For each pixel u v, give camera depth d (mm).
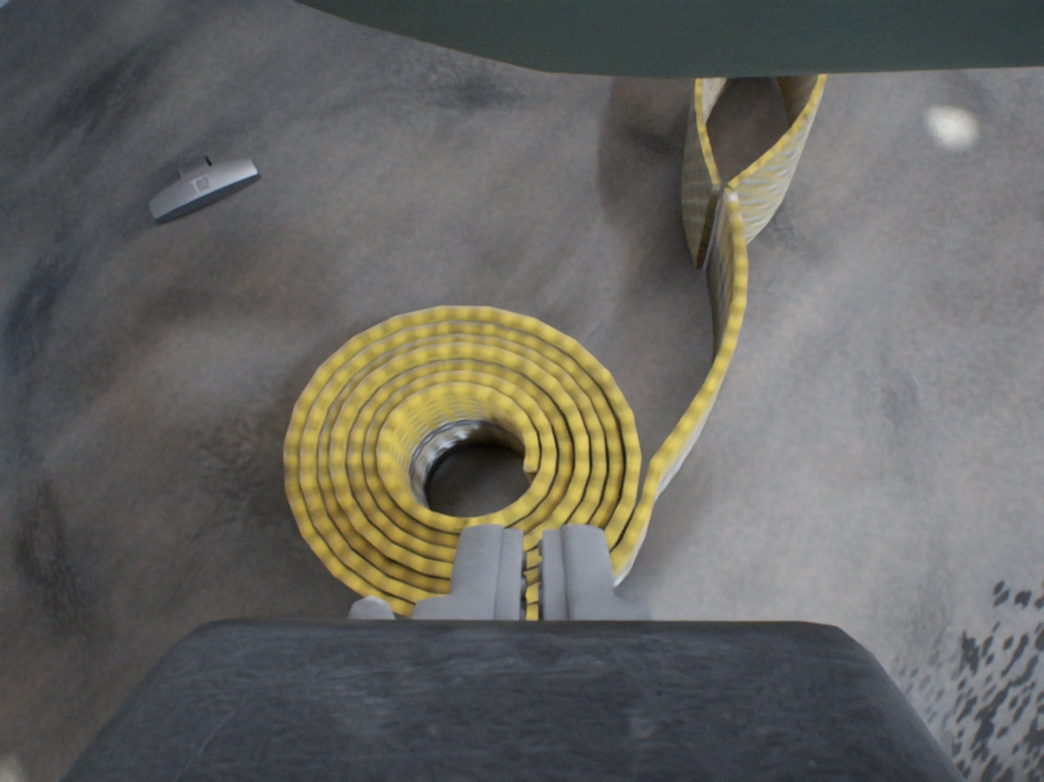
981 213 269
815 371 254
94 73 341
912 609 225
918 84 291
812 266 268
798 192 280
